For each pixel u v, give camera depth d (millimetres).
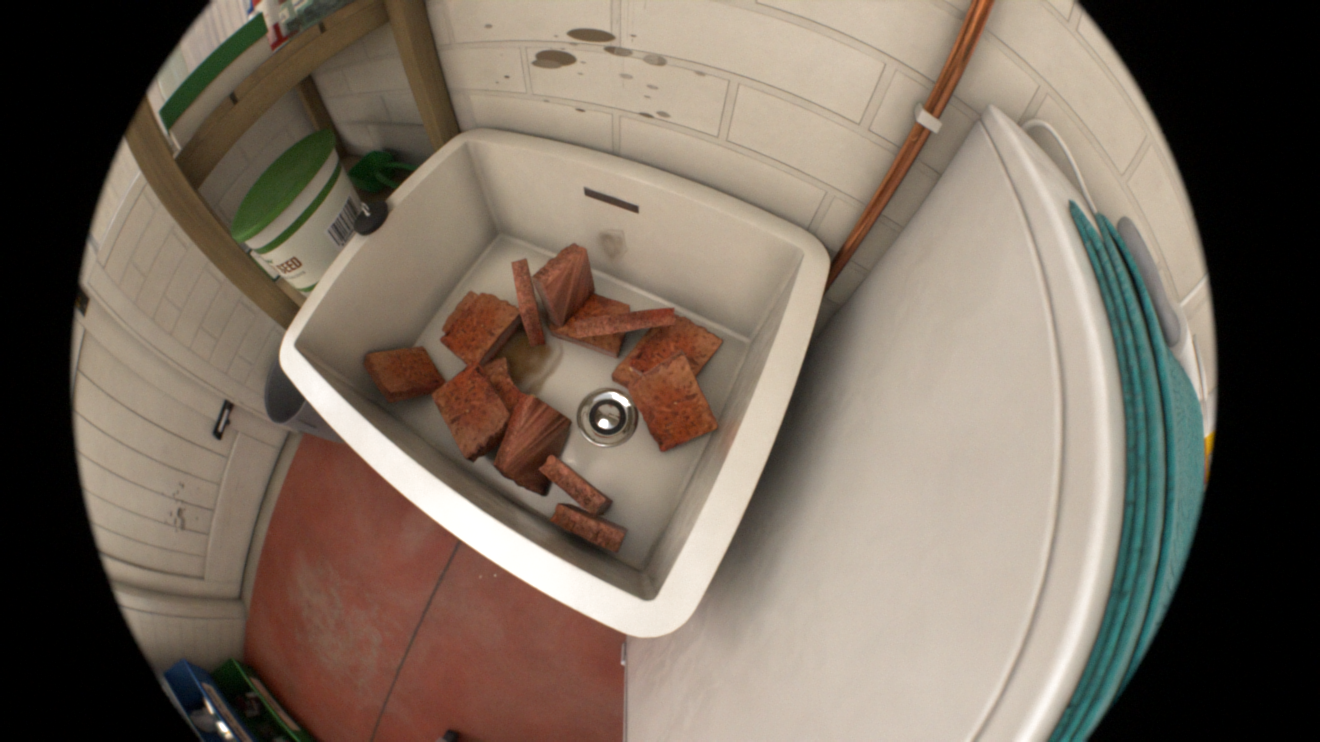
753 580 275
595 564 295
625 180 374
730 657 220
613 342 498
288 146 450
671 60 256
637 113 326
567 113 357
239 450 623
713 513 255
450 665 663
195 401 435
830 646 130
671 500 449
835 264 356
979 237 141
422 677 637
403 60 286
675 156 359
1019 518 68
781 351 301
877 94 196
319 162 293
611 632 733
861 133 236
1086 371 55
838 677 109
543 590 230
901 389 193
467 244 520
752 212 356
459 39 283
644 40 244
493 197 500
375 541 763
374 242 351
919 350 186
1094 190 101
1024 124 120
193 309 361
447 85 359
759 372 310
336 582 701
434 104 362
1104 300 59
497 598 746
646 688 342
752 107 269
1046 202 81
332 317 335
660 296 542
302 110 425
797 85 228
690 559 243
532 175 425
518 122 393
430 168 378
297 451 824
